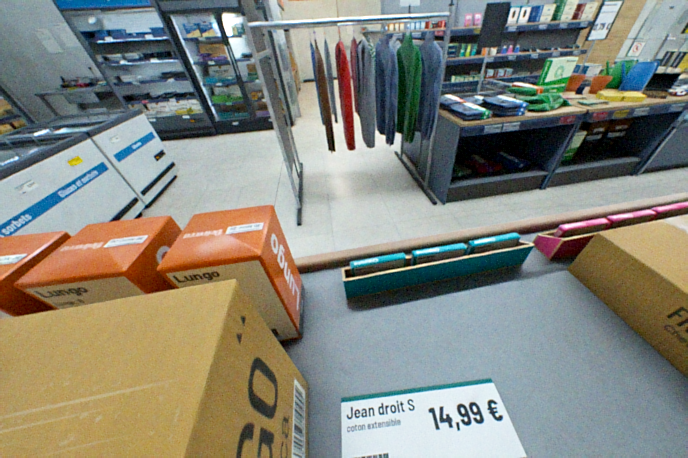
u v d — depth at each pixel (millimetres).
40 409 79
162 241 207
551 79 2386
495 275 324
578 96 2254
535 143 2518
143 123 2702
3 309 169
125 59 3838
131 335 98
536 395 218
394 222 2243
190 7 3409
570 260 338
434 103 1799
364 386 230
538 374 231
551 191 2527
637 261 245
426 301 298
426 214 2316
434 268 298
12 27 3700
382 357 249
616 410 207
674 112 2281
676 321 223
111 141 2255
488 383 226
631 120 2536
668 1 7839
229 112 4457
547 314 278
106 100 4486
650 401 211
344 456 192
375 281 292
